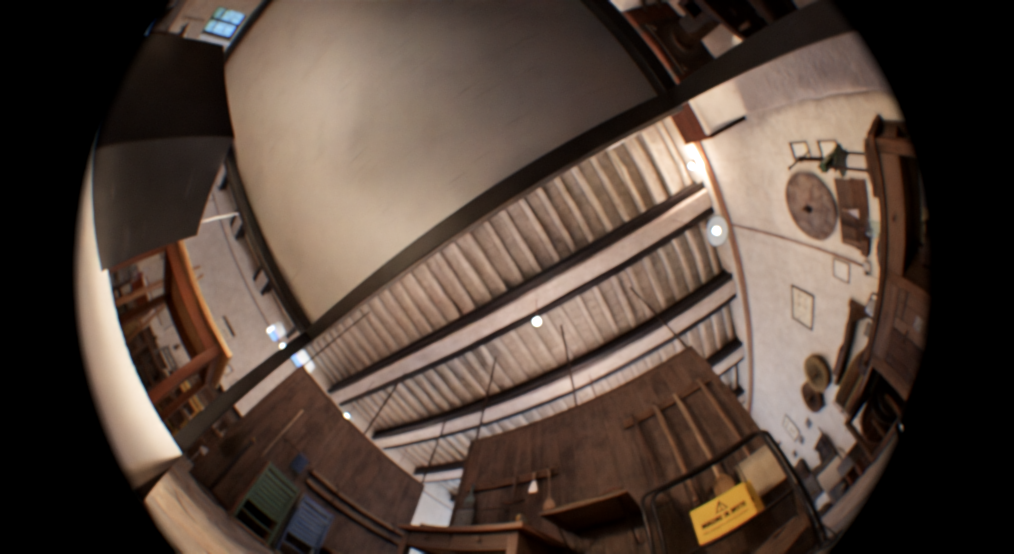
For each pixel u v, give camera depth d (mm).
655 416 1650
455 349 4103
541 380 4266
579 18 415
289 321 4926
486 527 986
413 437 4955
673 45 1144
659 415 1553
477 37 457
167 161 108
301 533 1129
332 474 2072
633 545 826
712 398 1349
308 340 688
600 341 4086
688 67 1192
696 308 3487
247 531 654
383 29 456
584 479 1511
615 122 454
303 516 1321
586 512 1031
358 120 539
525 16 429
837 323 1080
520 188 516
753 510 423
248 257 4415
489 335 4000
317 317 722
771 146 1404
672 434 1408
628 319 4033
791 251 1710
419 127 536
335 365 5074
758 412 3310
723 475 826
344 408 5133
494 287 4112
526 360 4430
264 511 959
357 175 581
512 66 476
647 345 3765
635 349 3800
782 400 2355
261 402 1831
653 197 3388
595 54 444
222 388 2527
